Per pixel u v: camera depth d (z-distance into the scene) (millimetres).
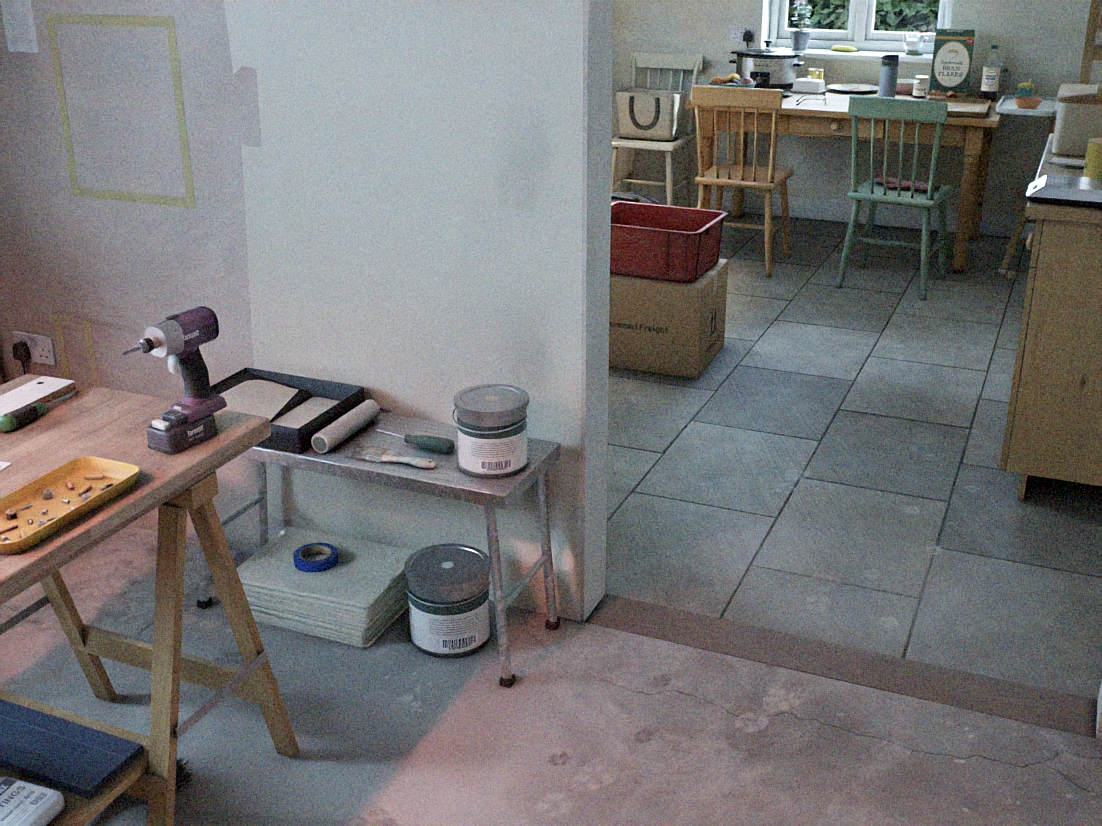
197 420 2155
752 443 4102
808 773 2545
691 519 3601
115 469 2028
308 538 3256
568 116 2619
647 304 4620
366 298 3001
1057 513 3617
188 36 2938
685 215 4831
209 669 2526
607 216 2808
